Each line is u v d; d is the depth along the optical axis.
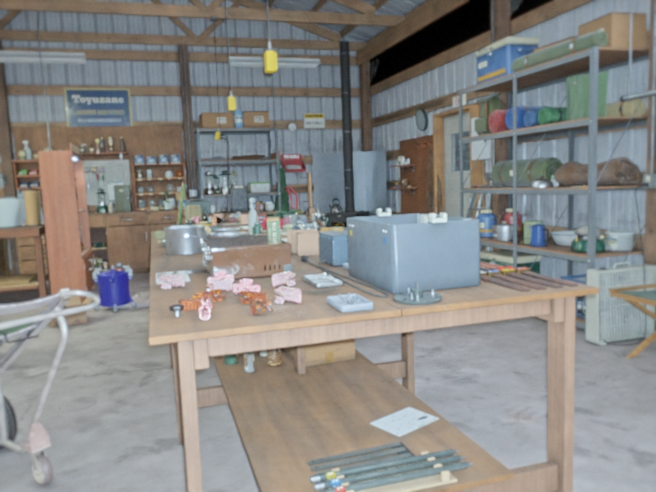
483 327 4.648
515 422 2.842
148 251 8.363
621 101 3.863
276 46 9.048
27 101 8.210
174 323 1.581
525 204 5.860
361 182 9.628
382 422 2.272
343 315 1.596
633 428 2.724
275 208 9.068
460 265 1.911
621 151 4.598
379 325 1.678
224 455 2.616
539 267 5.302
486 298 1.743
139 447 2.731
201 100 8.915
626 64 4.435
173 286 2.171
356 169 9.579
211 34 8.863
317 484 1.742
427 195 7.521
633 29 4.145
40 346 4.607
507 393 3.223
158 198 8.822
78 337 4.844
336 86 9.529
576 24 4.973
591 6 4.801
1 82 7.936
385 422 2.270
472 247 1.918
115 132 8.549
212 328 1.508
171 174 8.734
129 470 2.511
